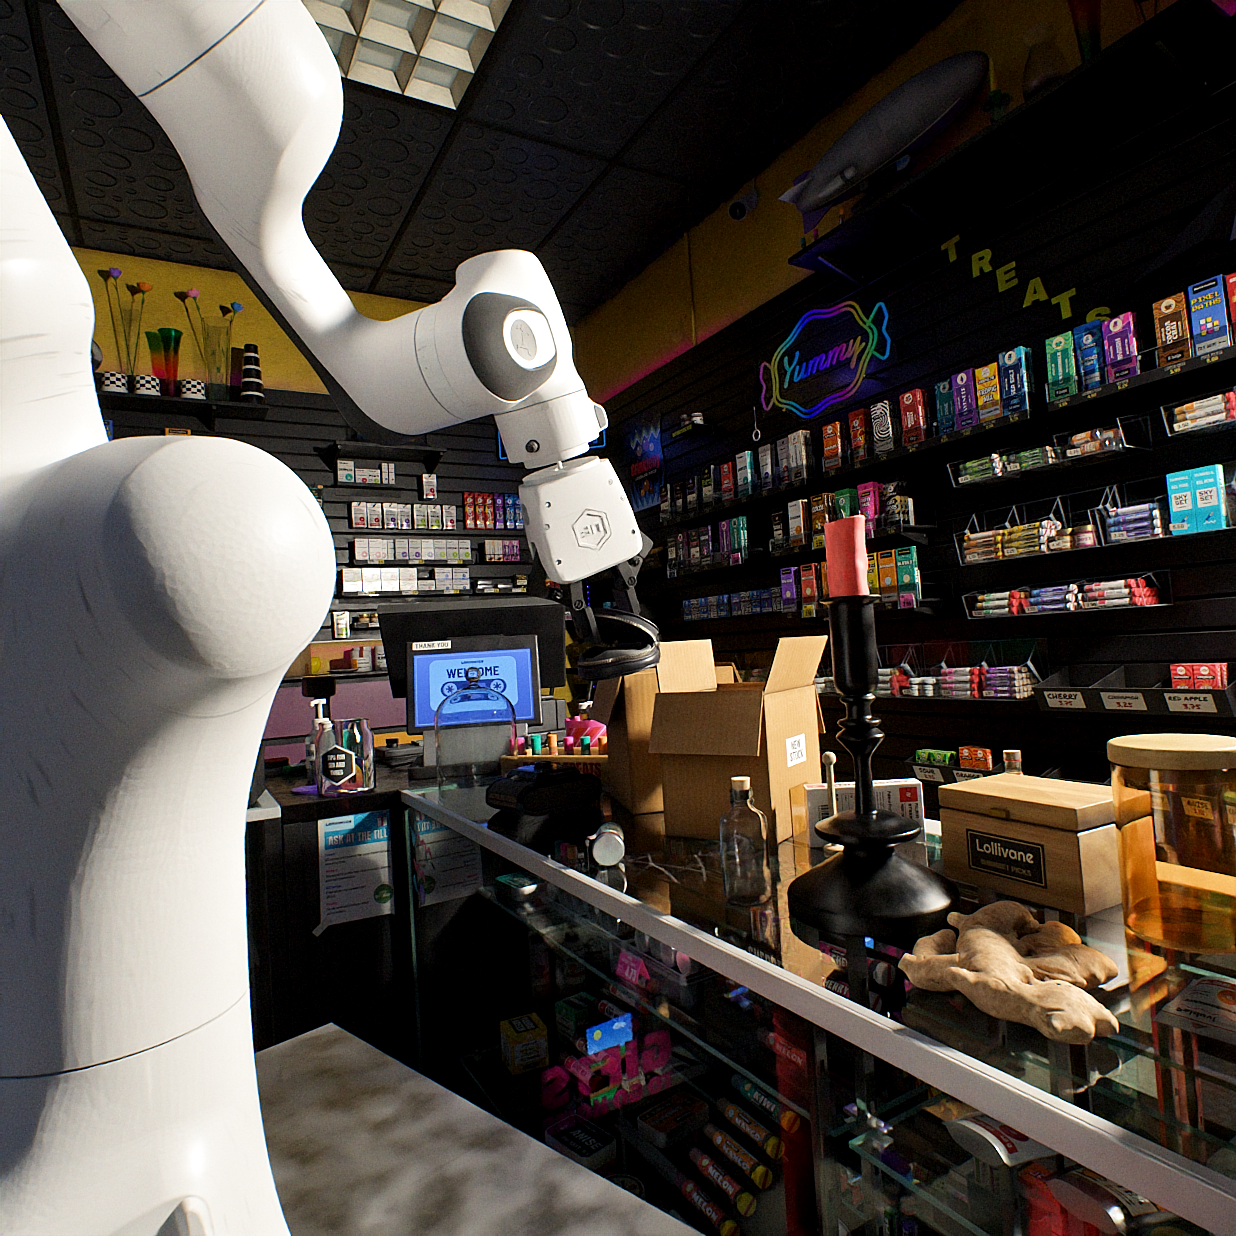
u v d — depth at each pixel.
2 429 0.332
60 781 0.289
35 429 0.345
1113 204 1.956
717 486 3.192
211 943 0.333
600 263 3.860
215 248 3.476
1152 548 1.904
